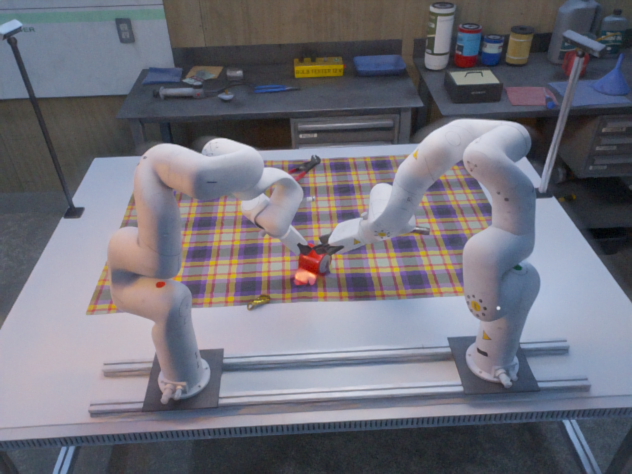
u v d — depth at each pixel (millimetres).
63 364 1442
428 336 1484
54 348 1487
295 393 1316
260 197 1394
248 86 2625
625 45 2875
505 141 1079
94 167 2263
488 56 2716
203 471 2027
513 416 1307
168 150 1074
